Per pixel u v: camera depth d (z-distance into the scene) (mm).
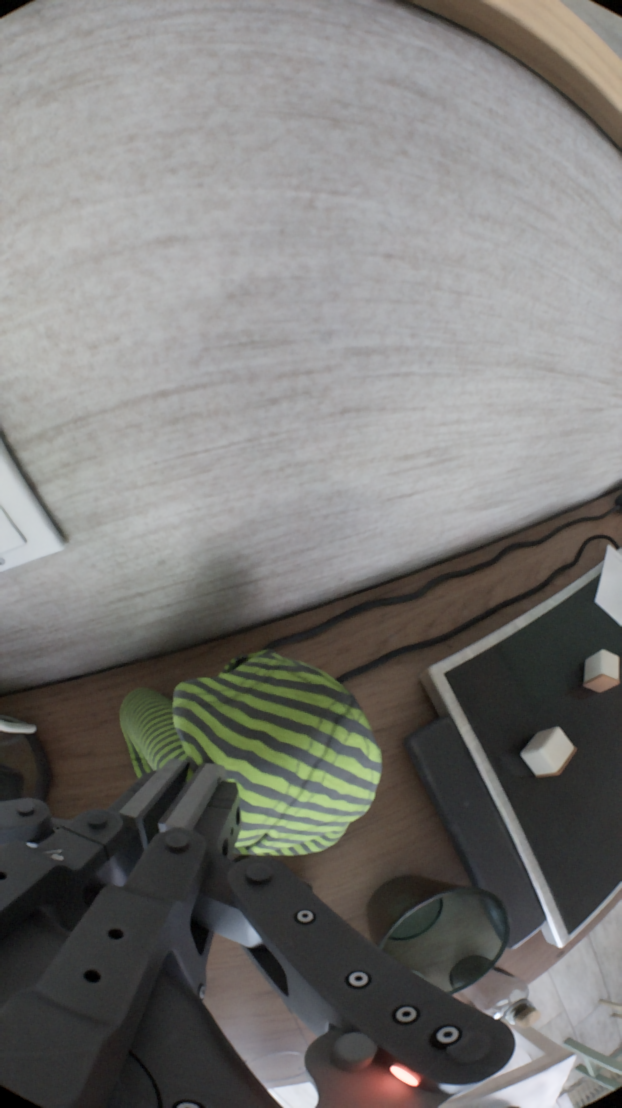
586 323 151
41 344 78
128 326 90
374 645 297
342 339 125
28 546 130
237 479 166
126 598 204
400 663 288
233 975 120
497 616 319
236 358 117
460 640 303
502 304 129
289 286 100
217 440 144
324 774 111
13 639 184
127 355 98
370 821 209
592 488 411
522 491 309
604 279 121
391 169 68
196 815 67
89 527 149
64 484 124
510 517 349
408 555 315
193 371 114
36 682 241
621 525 424
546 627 271
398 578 350
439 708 245
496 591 337
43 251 55
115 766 215
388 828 206
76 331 82
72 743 219
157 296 86
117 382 104
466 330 138
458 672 246
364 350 133
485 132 53
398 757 240
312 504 204
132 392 109
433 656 293
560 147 52
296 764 109
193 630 271
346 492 207
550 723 219
